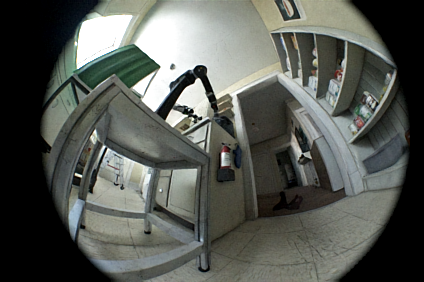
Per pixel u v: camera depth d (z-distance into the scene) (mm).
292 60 811
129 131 199
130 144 272
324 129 646
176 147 216
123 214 178
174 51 1375
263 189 3565
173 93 490
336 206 264
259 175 4012
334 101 477
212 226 373
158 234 262
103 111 74
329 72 427
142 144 269
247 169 937
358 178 221
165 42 1147
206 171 310
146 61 764
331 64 357
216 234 360
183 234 197
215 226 387
